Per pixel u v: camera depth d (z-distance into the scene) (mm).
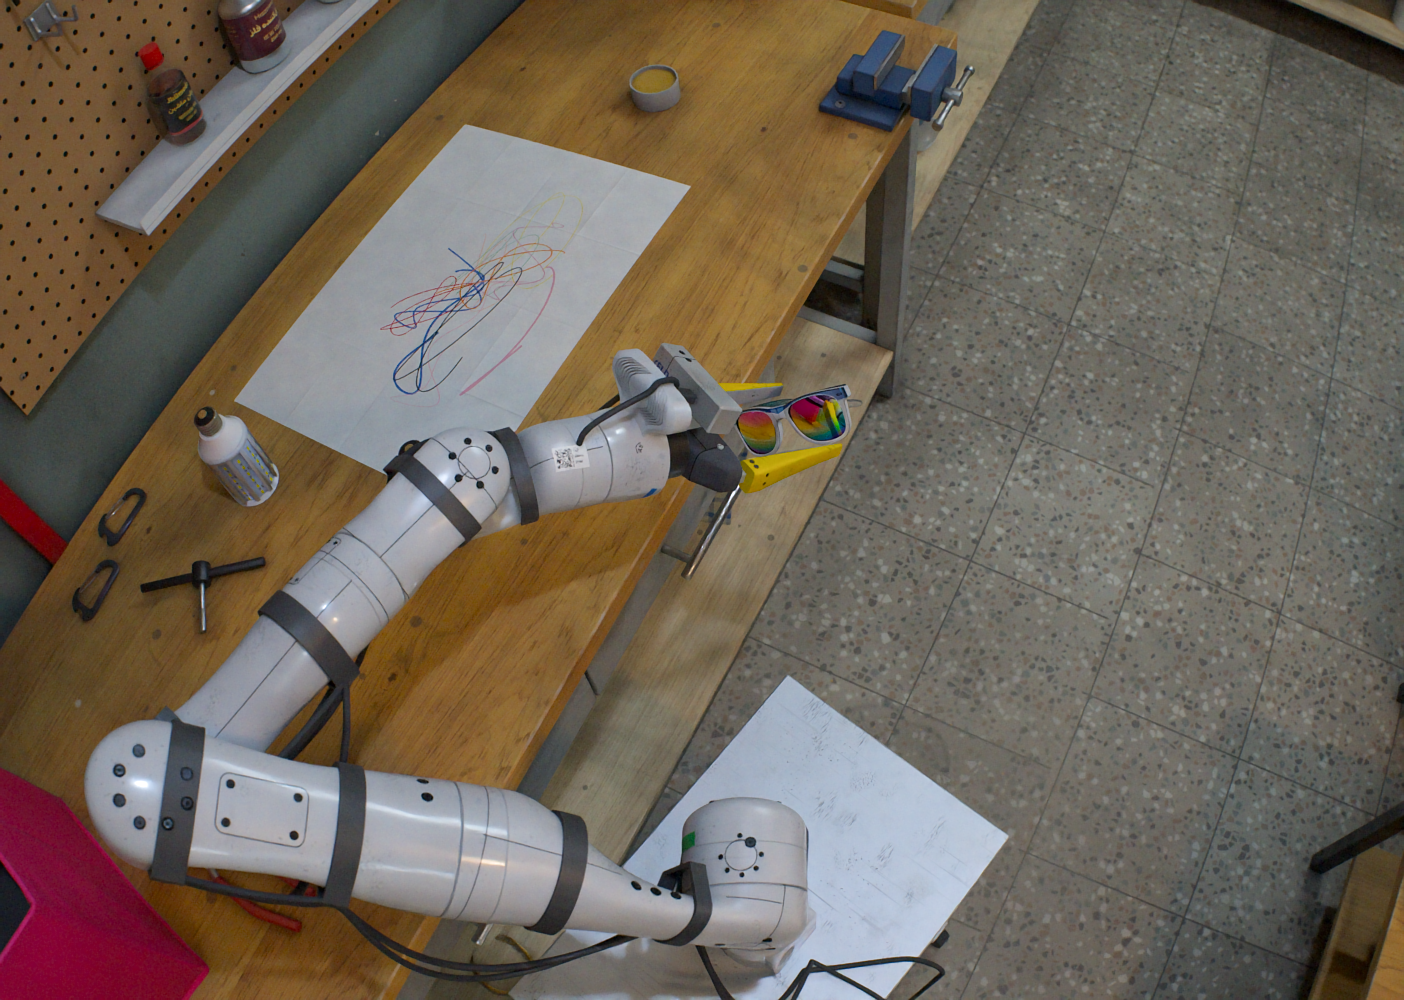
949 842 1062
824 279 2149
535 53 1461
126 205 993
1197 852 1674
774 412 999
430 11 1383
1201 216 2330
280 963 896
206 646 1056
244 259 1271
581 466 827
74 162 943
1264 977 1555
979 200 2388
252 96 1054
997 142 2478
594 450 834
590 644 1034
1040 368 2156
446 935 1024
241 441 1062
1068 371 2148
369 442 1157
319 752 993
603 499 860
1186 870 1662
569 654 1022
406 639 1043
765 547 1836
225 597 1082
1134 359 2151
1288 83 2558
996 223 2351
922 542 1995
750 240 1247
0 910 912
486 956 1547
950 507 2024
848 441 1939
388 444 1154
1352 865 1499
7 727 1027
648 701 1725
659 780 1662
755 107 1361
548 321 1214
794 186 1284
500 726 993
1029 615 1909
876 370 1988
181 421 1200
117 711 1027
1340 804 1677
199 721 673
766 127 1340
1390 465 1983
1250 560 1916
